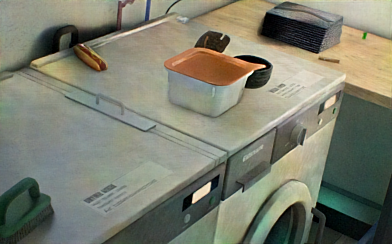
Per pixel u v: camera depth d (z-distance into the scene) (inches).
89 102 75.34
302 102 82.34
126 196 61.66
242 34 108.13
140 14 100.62
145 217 61.23
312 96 84.19
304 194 89.02
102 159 66.42
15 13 81.08
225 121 75.90
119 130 71.52
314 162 93.18
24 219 54.62
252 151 74.82
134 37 93.24
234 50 93.45
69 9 88.22
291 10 108.33
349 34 113.78
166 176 65.17
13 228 53.53
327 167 127.68
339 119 123.42
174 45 92.50
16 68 84.25
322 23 105.12
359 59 104.94
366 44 110.76
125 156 67.36
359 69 101.60
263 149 77.05
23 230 55.03
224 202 74.10
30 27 83.79
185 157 68.51
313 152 91.49
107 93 78.30
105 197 61.16
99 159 66.36
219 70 77.37
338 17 108.33
